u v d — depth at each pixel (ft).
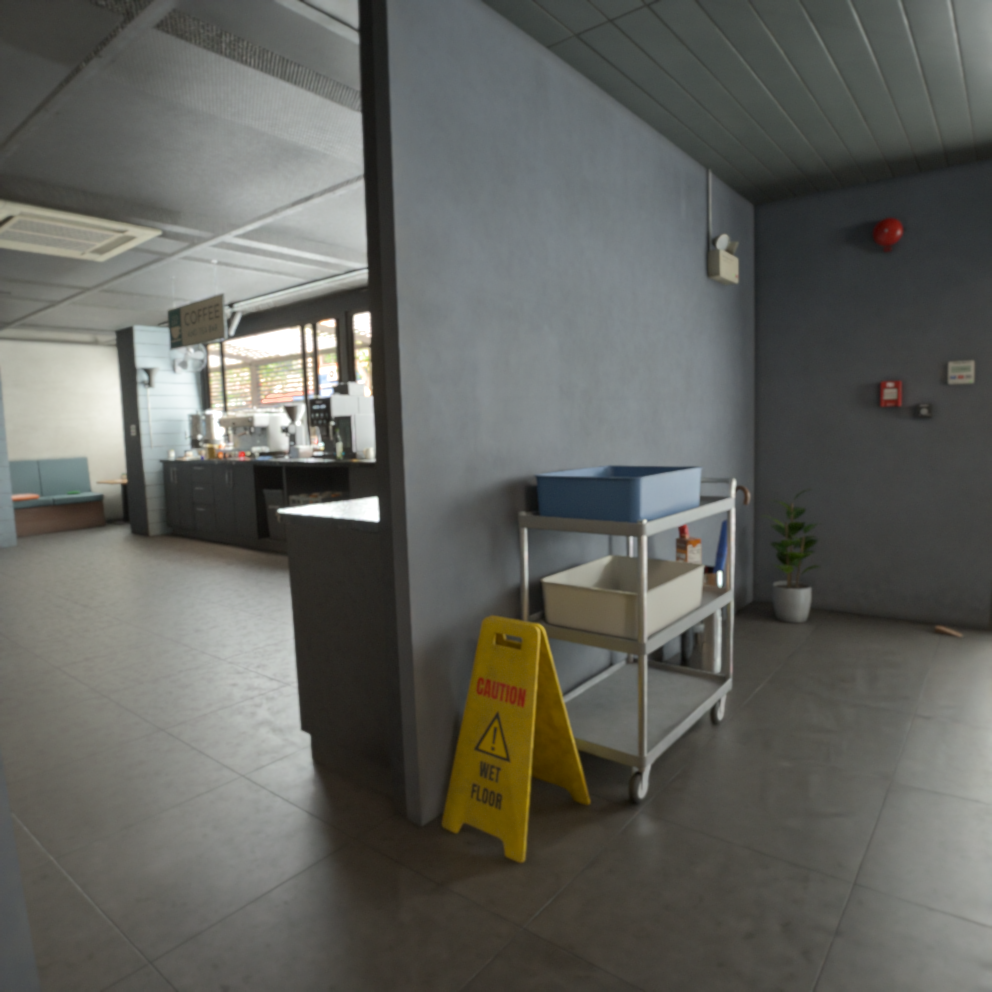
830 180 11.985
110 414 30.936
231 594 16.149
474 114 6.629
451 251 6.453
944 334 11.607
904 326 11.986
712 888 5.406
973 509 11.595
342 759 7.457
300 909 5.298
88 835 6.317
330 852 6.050
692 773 7.264
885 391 12.184
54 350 28.918
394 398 6.077
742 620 12.831
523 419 7.483
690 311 11.031
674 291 10.508
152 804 6.881
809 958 4.604
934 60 7.794
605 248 8.765
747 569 13.877
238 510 22.858
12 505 24.340
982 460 11.440
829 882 5.393
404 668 6.355
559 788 7.063
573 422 8.304
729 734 8.148
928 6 6.711
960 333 11.454
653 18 6.996
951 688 9.183
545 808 6.693
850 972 4.452
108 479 30.989
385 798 6.958
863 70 8.073
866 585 12.819
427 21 6.058
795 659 10.622
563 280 8.008
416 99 5.998
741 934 4.878
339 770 7.515
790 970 4.508
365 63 5.903
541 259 7.635
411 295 6.062
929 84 8.392
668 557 10.702
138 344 25.425
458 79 6.423
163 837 6.294
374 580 6.748
